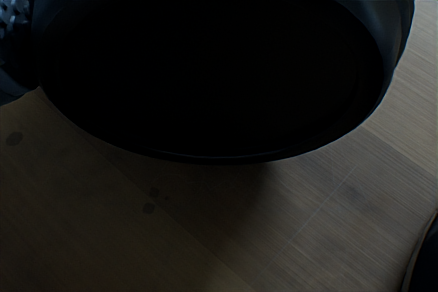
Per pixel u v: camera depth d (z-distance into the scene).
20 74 0.094
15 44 0.095
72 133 0.127
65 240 0.114
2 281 0.111
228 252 0.106
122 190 0.117
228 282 0.103
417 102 0.114
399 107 0.115
